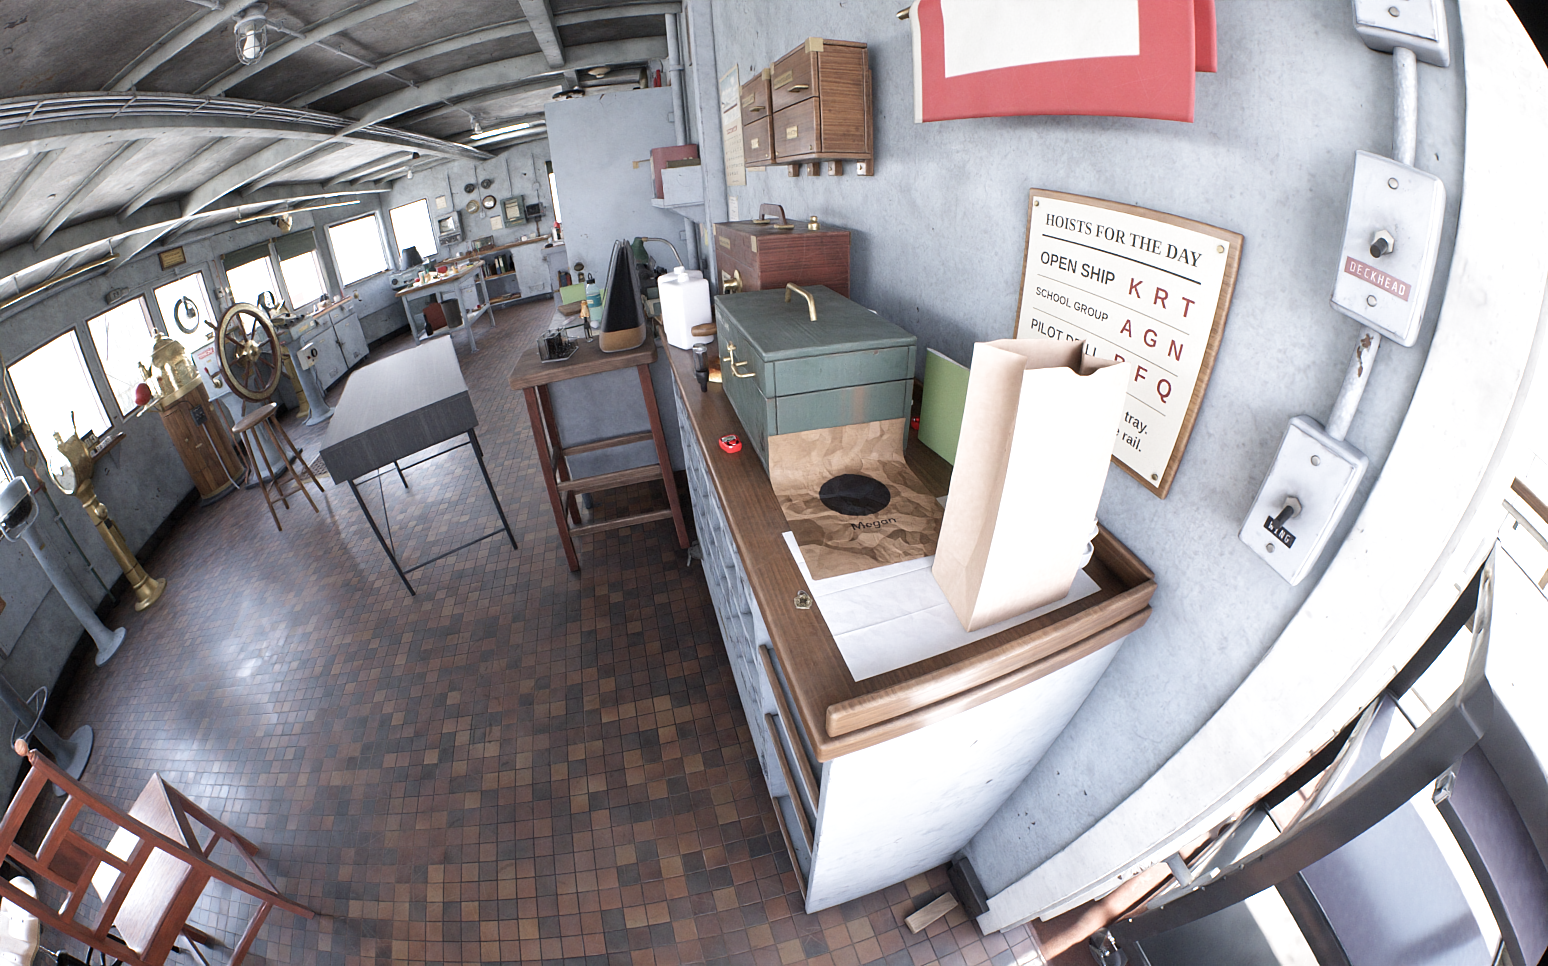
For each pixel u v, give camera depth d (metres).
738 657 1.162
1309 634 0.244
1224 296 0.279
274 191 2.810
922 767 0.486
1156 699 0.430
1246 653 0.315
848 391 0.610
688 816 1.156
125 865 0.323
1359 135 0.114
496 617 1.755
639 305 1.529
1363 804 0.237
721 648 1.609
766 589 0.504
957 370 0.602
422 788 1.180
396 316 6.292
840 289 0.910
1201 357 0.319
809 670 0.421
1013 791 0.725
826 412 0.620
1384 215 0.113
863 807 0.513
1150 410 0.390
